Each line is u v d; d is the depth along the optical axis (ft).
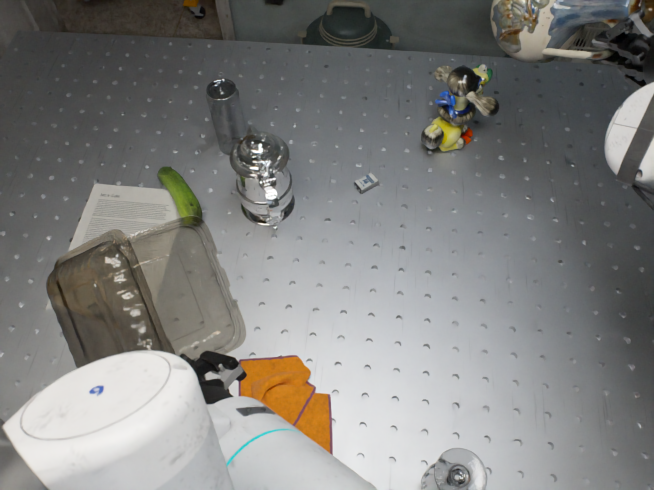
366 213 3.682
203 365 1.958
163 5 9.033
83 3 9.132
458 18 7.128
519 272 3.429
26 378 3.164
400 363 3.155
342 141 4.005
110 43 4.627
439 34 7.380
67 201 3.799
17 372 3.183
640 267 3.432
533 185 3.763
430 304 3.336
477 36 7.329
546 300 3.328
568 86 4.233
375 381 3.106
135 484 0.802
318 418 2.989
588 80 4.262
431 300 3.349
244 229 3.643
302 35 6.753
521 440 2.921
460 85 3.458
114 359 1.014
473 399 3.039
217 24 8.743
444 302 3.340
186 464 0.863
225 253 3.554
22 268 3.537
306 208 3.715
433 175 3.828
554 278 3.401
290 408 2.989
